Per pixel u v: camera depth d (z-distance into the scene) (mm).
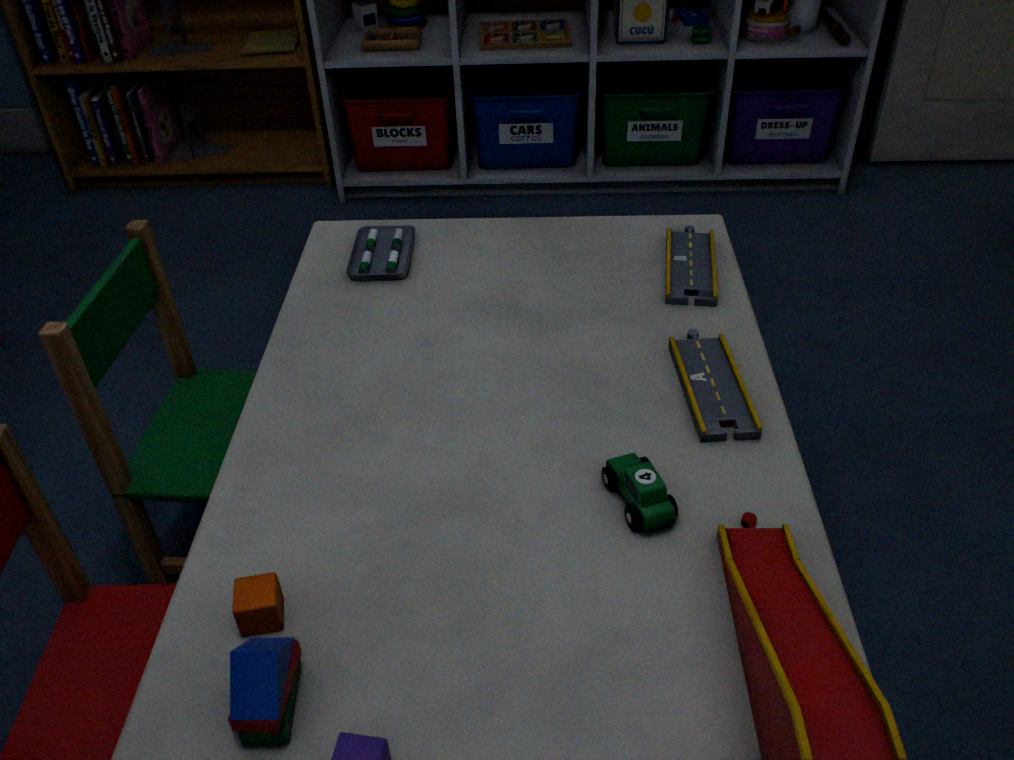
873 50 2272
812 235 2363
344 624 846
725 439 1020
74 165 2687
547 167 2565
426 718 768
